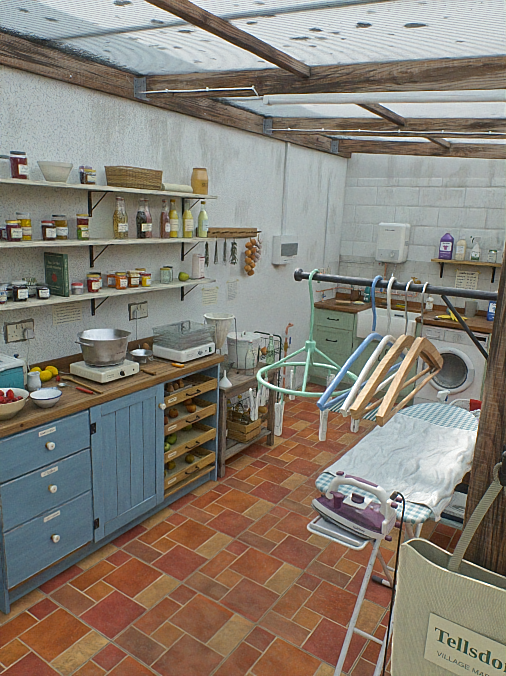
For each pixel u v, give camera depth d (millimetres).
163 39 2247
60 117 2736
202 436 3356
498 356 862
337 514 1548
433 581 925
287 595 2522
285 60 2269
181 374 3040
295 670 2107
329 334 5474
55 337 2931
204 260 3707
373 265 5675
